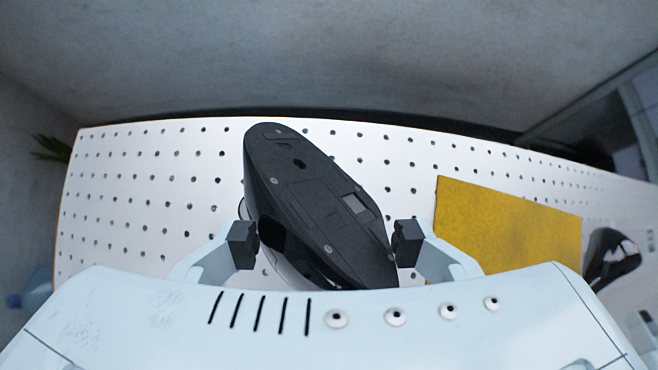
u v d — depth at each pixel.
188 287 0.062
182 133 0.213
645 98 0.331
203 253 0.086
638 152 0.394
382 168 0.214
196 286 0.063
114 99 0.767
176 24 0.489
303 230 0.096
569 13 0.318
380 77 0.777
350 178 0.146
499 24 0.446
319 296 0.062
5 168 0.456
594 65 0.435
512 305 0.051
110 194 0.196
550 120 0.806
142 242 0.189
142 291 0.058
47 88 0.553
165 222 0.194
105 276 0.060
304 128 0.219
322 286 0.096
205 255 0.085
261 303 0.059
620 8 0.232
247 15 0.507
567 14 0.323
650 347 0.082
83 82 0.602
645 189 0.246
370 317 0.055
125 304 0.052
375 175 0.213
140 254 0.186
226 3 0.457
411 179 0.214
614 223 0.220
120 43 0.492
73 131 0.835
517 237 0.203
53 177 0.724
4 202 0.455
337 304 0.059
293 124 0.219
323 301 0.060
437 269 0.090
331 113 1.017
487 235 0.202
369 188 0.210
